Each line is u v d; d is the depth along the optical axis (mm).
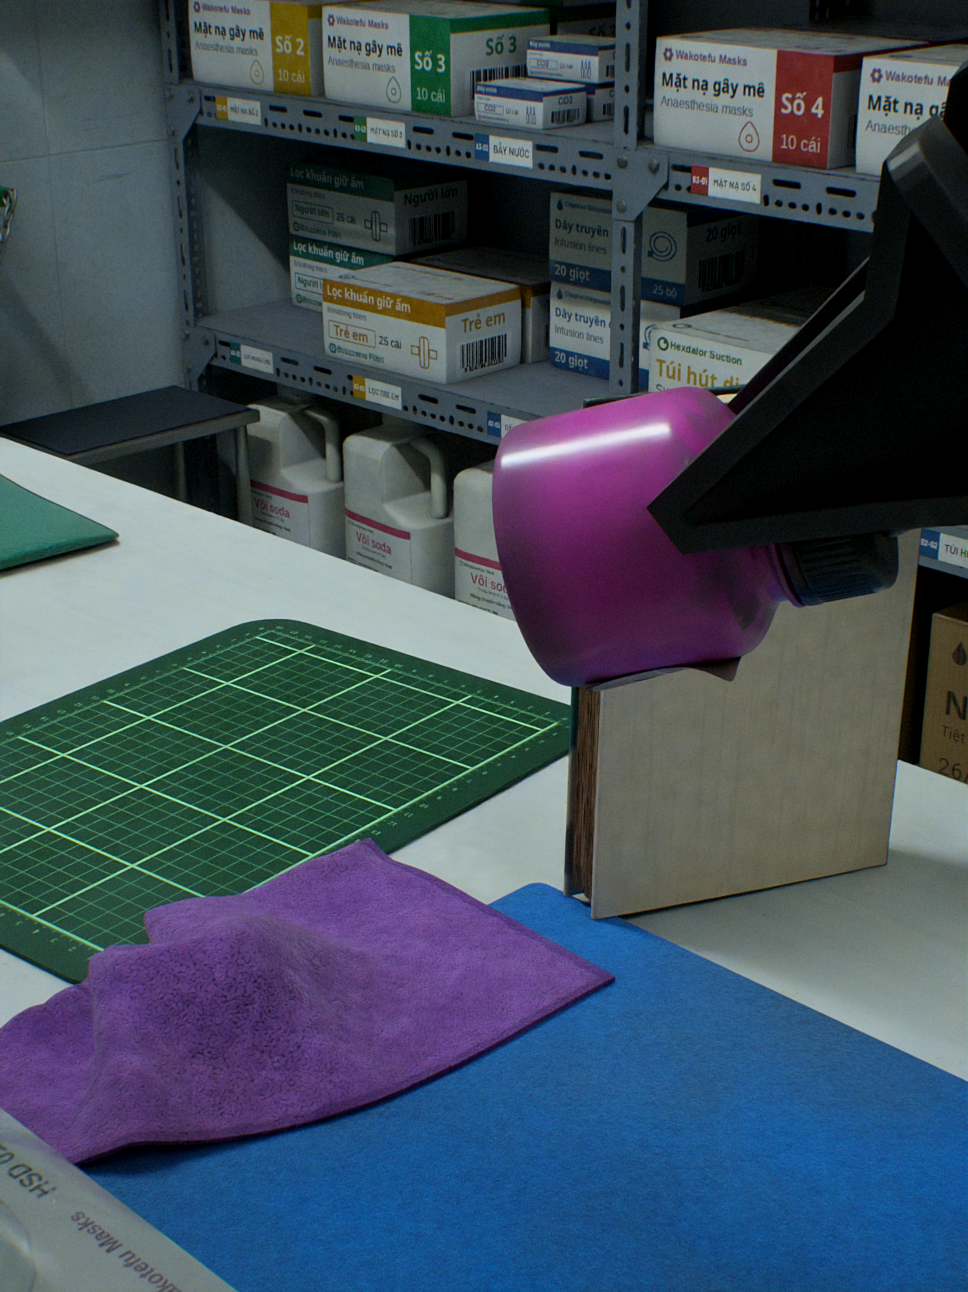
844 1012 703
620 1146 626
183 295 3226
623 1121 638
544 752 890
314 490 3216
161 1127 619
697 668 360
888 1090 653
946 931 753
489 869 797
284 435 3219
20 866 795
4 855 804
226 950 661
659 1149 624
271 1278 570
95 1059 652
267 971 664
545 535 347
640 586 344
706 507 332
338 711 931
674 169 2603
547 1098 649
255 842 813
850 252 2875
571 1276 571
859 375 311
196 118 3077
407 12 2741
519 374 2941
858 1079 659
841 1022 689
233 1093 639
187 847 809
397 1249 581
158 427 3042
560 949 729
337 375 3018
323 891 763
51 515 1165
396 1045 672
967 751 2469
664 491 333
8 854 804
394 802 846
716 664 362
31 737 905
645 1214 596
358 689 954
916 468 314
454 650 1004
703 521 333
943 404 308
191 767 877
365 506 3112
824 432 318
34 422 3068
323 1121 638
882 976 724
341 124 2853
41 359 3135
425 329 2878
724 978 715
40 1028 679
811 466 321
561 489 347
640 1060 669
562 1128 634
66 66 3023
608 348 2886
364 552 3147
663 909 768
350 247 3202
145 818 833
